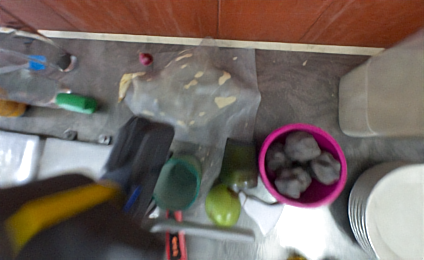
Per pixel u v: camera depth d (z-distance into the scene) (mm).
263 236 304
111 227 82
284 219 304
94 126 361
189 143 336
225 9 263
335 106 317
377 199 257
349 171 302
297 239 298
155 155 169
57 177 93
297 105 324
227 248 308
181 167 329
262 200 311
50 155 339
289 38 315
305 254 294
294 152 243
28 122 378
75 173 103
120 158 127
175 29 328
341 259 288
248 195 314
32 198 72
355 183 299
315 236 296
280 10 252
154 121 178
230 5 254
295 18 264
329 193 241
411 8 223
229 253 306
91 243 71
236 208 249
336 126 313
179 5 266
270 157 271
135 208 141
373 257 255
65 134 351
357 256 286
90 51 383
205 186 324
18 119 381
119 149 123
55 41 395
